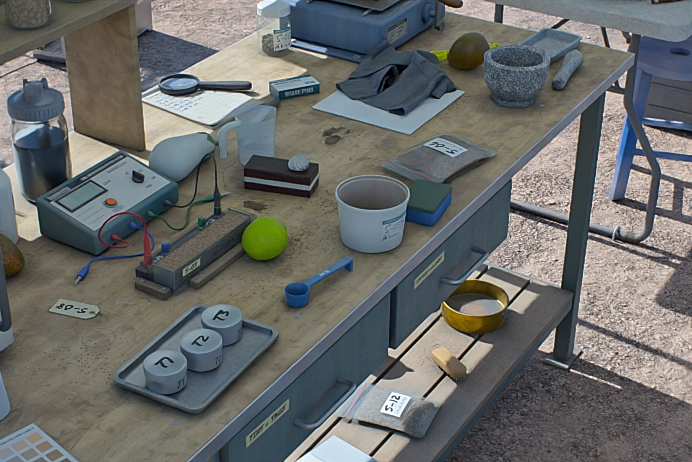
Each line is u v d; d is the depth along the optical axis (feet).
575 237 9.530
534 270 11.305
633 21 10.063
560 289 9.782
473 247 7.444
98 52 7.300
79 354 5.740
